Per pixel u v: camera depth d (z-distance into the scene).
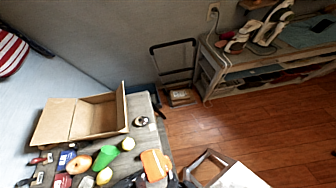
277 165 1.050
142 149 0.497
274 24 0.639
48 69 0.755
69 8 0.604
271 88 1.477
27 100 0.587
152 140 0.512
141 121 0.532
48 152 0.546
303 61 0.944
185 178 0.815
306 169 1.009
